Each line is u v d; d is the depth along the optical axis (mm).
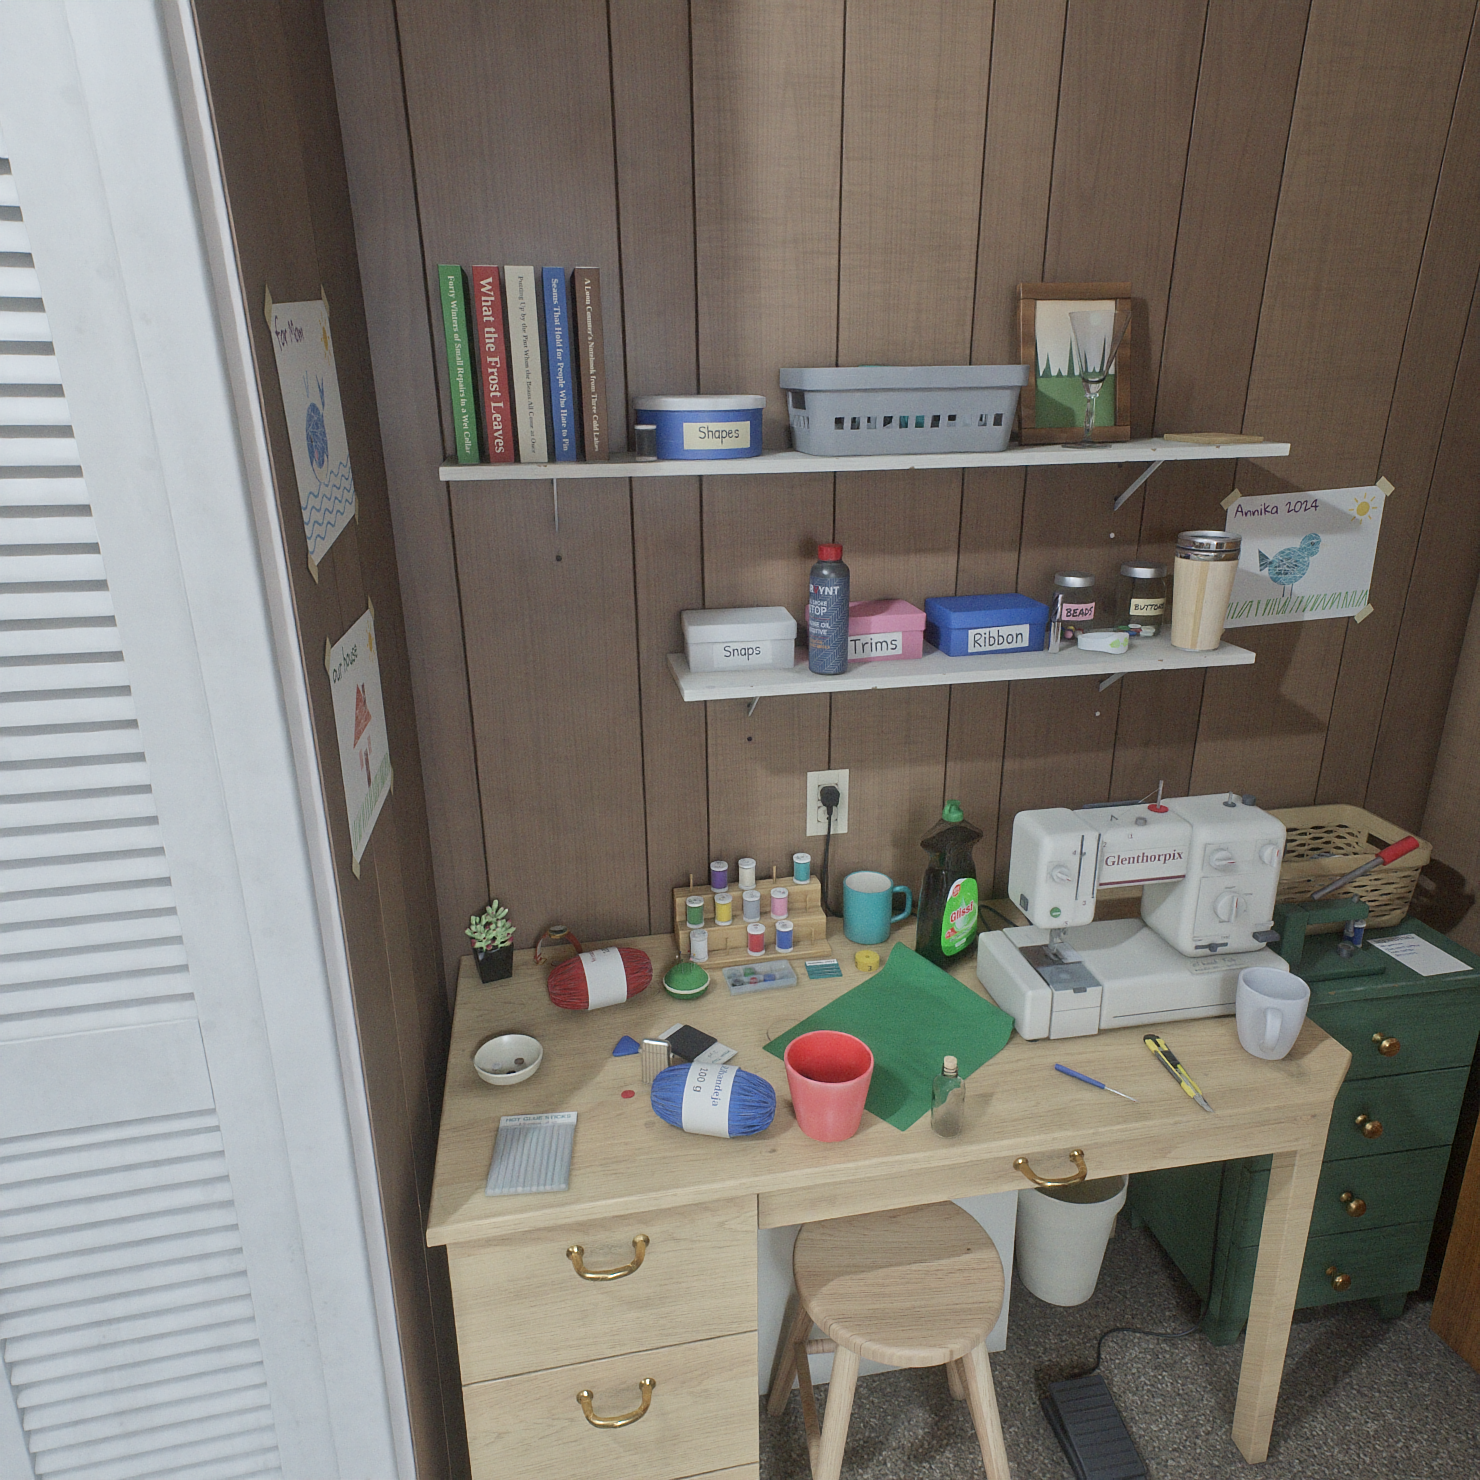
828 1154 1259
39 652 877
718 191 1413
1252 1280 1802
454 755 1590
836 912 1809
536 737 1606
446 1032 1672
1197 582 1546
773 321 1479
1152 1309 1936
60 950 972
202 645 857
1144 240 1543
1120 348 1526
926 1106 1337
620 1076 1400
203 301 776
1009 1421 1736
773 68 1381
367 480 1285
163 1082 1016
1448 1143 1784
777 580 1599
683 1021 1515
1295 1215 1522
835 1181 1248
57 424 828
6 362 814
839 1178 1247
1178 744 1833
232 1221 1083
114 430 832
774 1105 1276
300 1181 1032
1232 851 1447
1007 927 1762
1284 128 1532
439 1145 1283
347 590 1099
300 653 884
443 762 1590
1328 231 1593
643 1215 1228
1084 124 1477
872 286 1490
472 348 1355
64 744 906
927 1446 1697
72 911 951
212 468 813
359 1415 1131
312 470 968
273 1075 1002
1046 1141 1290
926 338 1527
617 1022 1515
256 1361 1154
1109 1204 1835
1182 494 1683
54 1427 1128
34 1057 983
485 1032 1496
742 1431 1367
